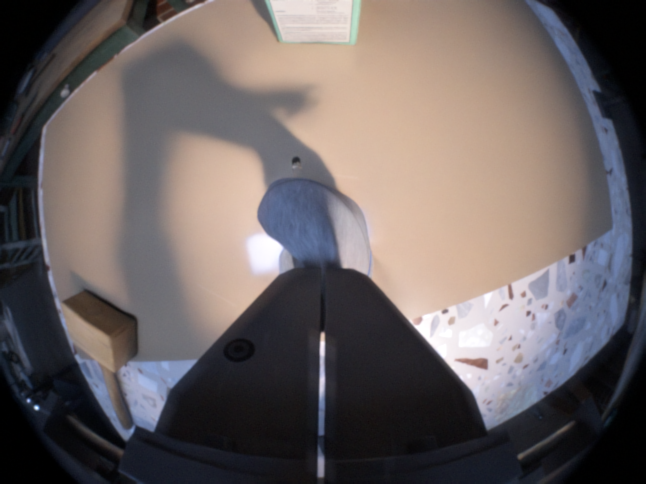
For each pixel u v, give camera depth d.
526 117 0.239
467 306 0.271
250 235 0.272
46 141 0.276
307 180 0.138
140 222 0.277
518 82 0.234
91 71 0.383
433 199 0.259
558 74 0.222
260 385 0.052
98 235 0.283
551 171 0.244
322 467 0.292
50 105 0.366
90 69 0.372
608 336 0.261
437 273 0.266
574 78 0.217
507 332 0.271
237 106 0.259
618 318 0.256
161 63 0.255
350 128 0.256
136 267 0.284
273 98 0.256
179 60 0.254
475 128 0.247
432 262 0.265
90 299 0.273
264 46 0.249
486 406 0.284
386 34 0.240
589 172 0.237
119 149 0.270
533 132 0.241
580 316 0.263
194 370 0.054
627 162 0.857
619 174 0.229
